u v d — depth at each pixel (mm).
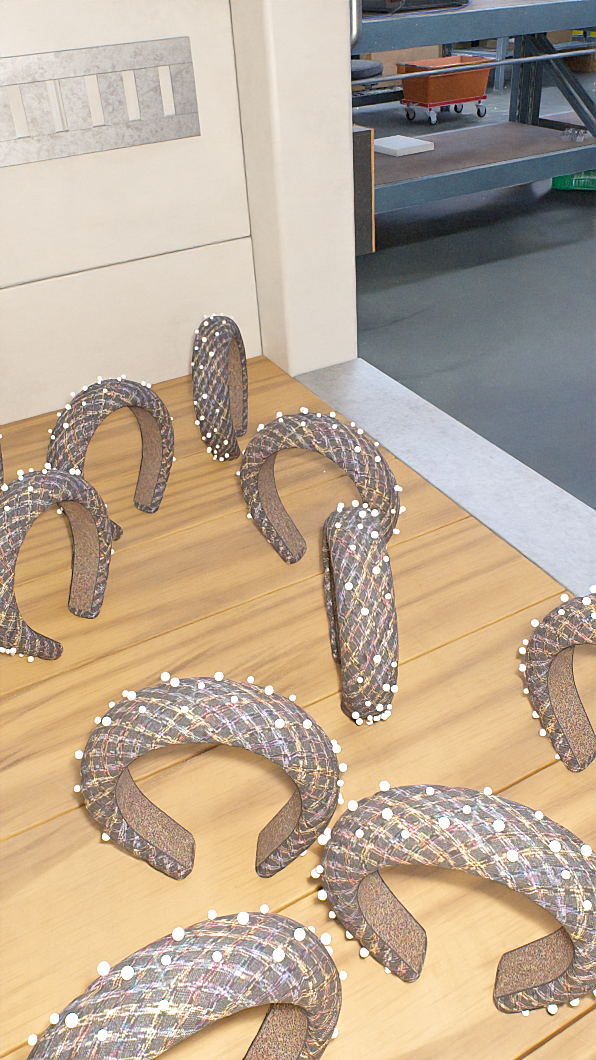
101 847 645
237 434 1163
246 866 624
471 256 3485
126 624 860
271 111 1112
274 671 791
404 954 533
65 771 708
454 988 542
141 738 520
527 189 4342
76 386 1278
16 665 819
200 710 514
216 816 662
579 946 441
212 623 853
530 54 4193
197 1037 526
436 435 1146
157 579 918
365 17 3072
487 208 4082
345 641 630
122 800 574
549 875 423
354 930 514
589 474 2049
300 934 416
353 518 670
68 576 932
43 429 1230
